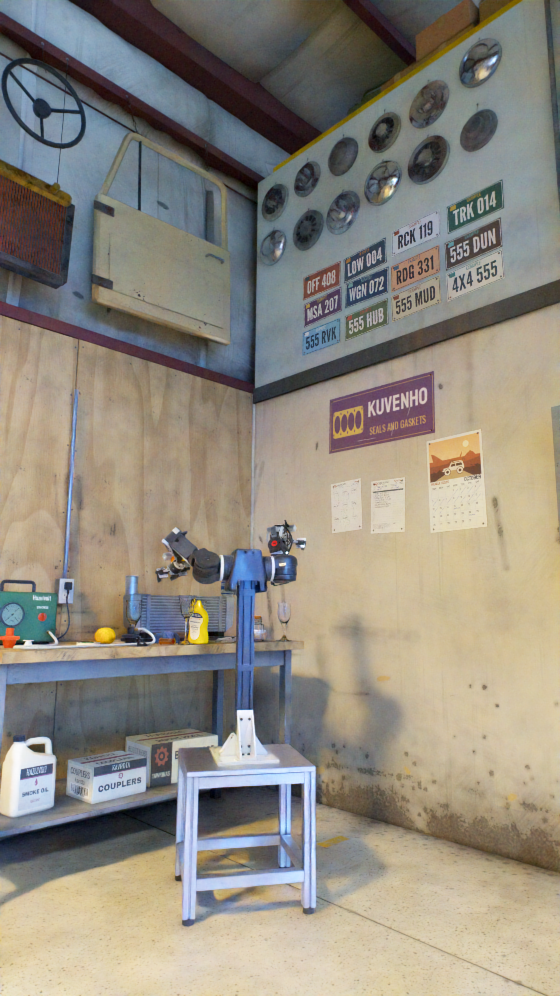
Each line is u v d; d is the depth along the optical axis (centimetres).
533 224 296.3
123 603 309.4
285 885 241.6
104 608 333.0
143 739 299.0
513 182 306.4
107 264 345.9
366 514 346.3
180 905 224.5
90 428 339.4
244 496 408.8
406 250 347.8
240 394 416.6
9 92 346.8
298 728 362.3
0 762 289.3
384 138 367.3
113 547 340.6
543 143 297.7
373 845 283.8
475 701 288.6
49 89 365.1
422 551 318.2
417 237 343.5
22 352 318.5
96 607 330.0
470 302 315.3
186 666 286.3
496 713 281.0
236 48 429.6
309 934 205.0
